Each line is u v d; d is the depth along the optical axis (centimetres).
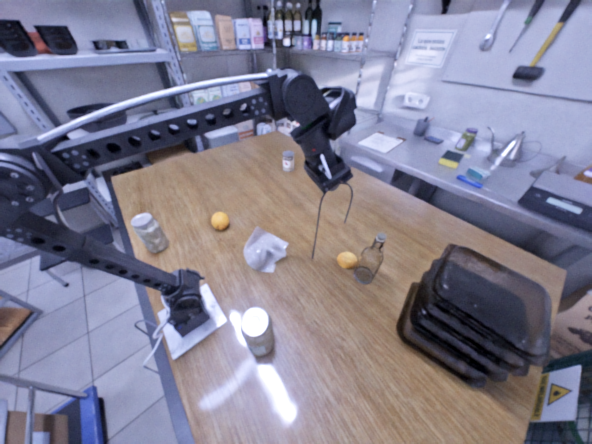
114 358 124.7
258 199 110.8
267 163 140.1
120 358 124.8
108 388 114.4
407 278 76.2
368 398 51.5
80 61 111.2
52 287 158.4
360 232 93.3
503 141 128.0
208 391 52.3
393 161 124.3
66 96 143.1
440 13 124.7
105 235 165.0
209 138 182.3
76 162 27.1
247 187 119.0
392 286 73.8
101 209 186.2
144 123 27.8
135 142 30.7
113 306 148.0
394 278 76.2
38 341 131.3
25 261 175.8
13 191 24.7
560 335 112.5
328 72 198.8
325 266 79.9
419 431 47.3
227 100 29.8
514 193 100.2
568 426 95.0
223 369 55.7
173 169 133.6
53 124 143.2
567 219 84.2
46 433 82.0
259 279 75.6
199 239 89.7
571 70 98.7
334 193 115.1
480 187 102.4
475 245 88.0
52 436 83.5
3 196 24.5
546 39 98.1
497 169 117.2
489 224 152.5
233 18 180.3
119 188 117.6
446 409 50.1
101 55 114.9
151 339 61.2
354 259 78.6
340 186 120.3
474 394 52.1
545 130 113.6
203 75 188.3
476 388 53.0
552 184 92.7
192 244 87.6
